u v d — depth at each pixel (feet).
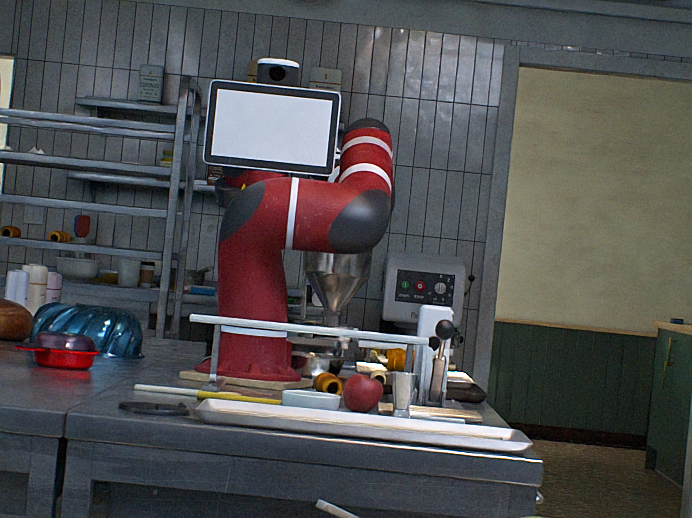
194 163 17.581
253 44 26.852
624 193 42.446
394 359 13.114
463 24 26.865
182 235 17.575
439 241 26.839
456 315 24.497
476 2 26.867
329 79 26.144
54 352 11.208
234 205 11.270
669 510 30.606
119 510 9.011
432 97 26.851
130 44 26.847
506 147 26.809
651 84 42.462
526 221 42.438
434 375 10.444
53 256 26.827
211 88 11.532
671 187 42.448
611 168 42.448
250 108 11.536
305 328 10.675
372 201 11.242
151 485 8.647
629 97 42.459
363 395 10.143
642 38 26.868
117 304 24.486
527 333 42.380
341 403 10.739
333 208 11.155
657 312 42.431
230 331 11.442
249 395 10.640
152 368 12.044
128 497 9.011
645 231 42.441
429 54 26.855
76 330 12.598
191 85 16.452
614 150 42.451
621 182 42.447
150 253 16.205
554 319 42.425
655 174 42.449
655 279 42.435
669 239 42.441
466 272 26.837
